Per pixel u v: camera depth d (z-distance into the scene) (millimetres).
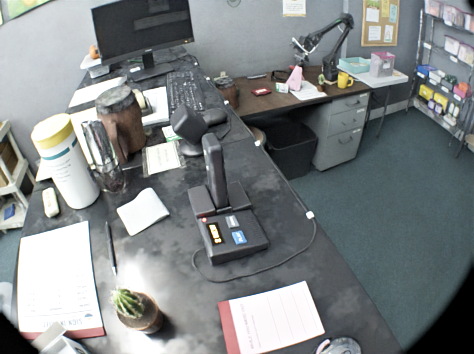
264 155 661
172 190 583
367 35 2057
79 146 509
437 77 2075
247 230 443
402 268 1201
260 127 2336
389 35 2135
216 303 354
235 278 389
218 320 327
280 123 2385
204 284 385
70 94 1627
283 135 2086
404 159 2068
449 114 2170
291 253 421
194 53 1794
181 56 1486
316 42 1546
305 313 311
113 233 482
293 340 275
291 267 397
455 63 1975
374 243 1429
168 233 482
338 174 2043
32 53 1351
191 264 421
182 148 689
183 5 1164
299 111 2149
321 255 407
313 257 406
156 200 542
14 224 1574
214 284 384
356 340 230
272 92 1704
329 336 274
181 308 347
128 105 631
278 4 1763
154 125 833
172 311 342
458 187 1601
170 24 1180
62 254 419
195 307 348
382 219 1578
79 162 504
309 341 274
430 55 2363
